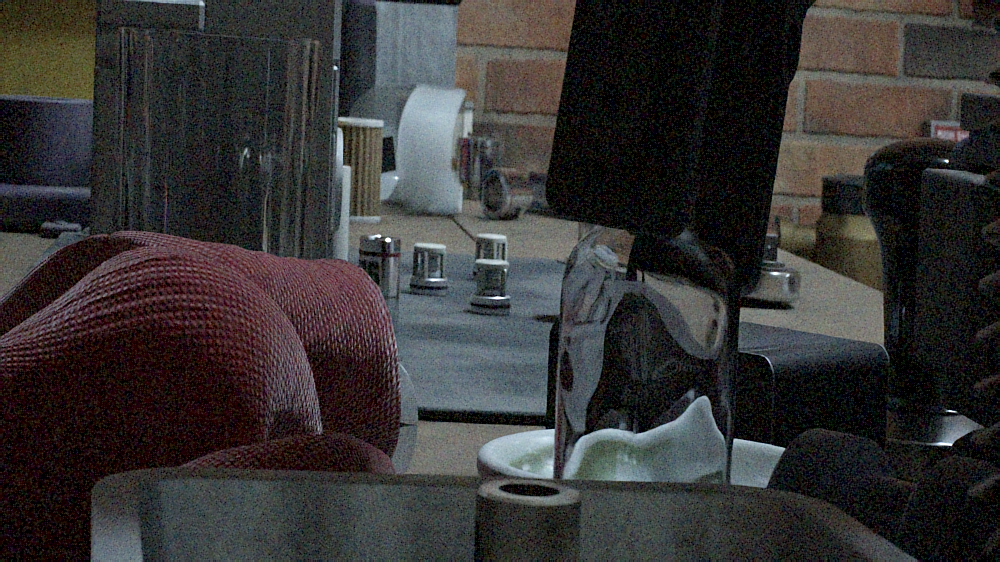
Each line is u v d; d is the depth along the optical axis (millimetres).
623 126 462
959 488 474
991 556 435
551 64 3431
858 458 499
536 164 3438
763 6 518
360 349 533
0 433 486
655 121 465
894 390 737
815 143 3484
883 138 3496
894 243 730
